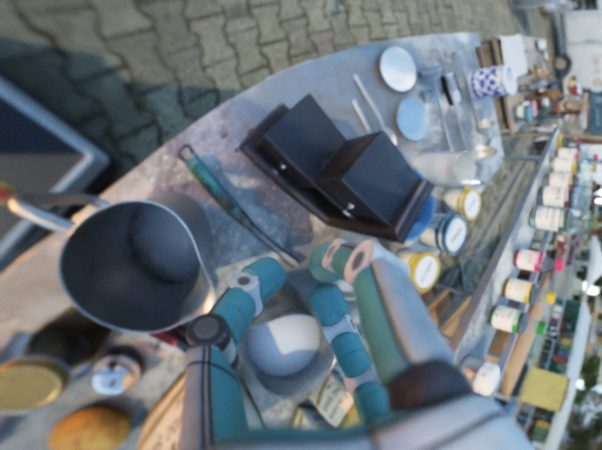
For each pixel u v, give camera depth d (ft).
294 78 0.796
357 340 0.320
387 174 0.880
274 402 0.736
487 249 9.985
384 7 3.098
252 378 0.649
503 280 1.565
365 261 0.214
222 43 0.903
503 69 2.191
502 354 1.454
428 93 1.871
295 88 0.826
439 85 1.982
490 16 7.007
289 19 1.620
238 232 0.689
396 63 1.435
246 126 0.633
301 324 0.816
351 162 0.737
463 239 2.204
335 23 2.379
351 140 0.904
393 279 0.196
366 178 0.783
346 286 1.334
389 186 0.901
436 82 1.932
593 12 13.592
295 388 0.647
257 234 0.765
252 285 0.200
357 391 0.250
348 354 0.291
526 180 14.194
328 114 1.080
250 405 0.451
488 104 2.978
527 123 13.043
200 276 0.338
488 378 1.015
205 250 0.418
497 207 10.455
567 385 8.156
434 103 1.979
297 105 0.653
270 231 0.870
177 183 0.342
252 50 1.360
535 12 12.245
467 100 2.485
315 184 0.826
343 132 1.215
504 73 2.191
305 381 0.723
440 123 2.124
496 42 3.253
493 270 1.393
